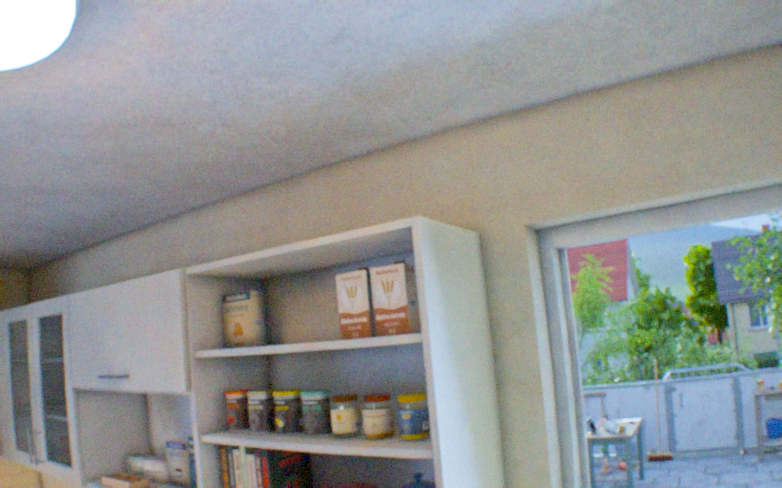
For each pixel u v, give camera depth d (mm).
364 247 1369
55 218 1934
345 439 1300
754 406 5906
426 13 917
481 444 1234
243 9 845
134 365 1630
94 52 893
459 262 1282
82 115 1132
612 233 1334
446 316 1182
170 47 924
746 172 1084
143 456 1978
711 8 918
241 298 1585
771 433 5424
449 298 1208
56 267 2708
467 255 1328
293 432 1412
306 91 1176
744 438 5914
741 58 1099
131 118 1190
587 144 1286
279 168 1678
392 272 1303
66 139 1244
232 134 1368
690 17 953
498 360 1359
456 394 1165
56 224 2022
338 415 1317
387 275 1308
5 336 2299
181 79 1048
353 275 1370
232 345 1589
